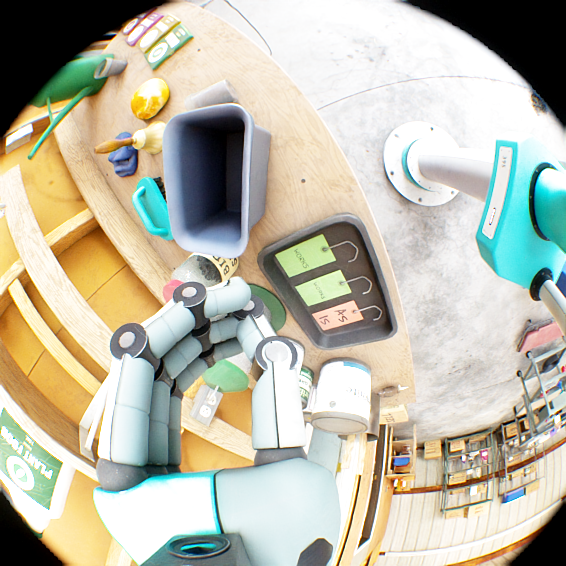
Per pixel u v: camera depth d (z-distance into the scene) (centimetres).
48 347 22.2
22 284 18.7
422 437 323.8
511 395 170.2
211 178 28.3
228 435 55.5
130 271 51.0
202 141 22.0
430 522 209.8
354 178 27.7
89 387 29.1
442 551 115.0
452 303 122.5
